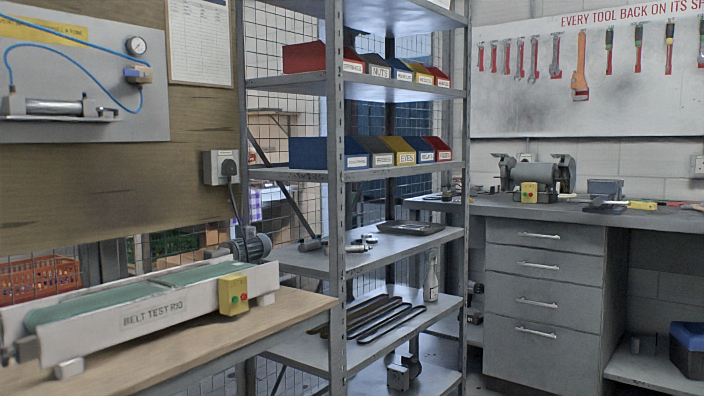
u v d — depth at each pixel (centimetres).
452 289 315.3
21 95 111.7
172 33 140.6
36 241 116.6
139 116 134.2
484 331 234.6
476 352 284.9
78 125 121.8
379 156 176.5
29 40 112.3
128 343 111.3
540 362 220.5
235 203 163.3
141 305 107.2
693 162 231.0
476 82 289.2
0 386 92.3
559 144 269.0
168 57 140.1
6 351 86.9
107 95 127.0
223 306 122.7
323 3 176.5
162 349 107.9
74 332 96.4
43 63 114.8
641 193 248.5
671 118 235.3
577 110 258.9
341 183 149.5
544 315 217.3
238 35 166.0
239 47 166.3
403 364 225.1
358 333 186.3
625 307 253.9
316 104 365.3
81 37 121.1
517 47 270.0
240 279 123.5
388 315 207.8
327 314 138.1
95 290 116.3
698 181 234.3
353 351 173.0
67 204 121.6
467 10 215.9
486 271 231.0
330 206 150.1
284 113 361.5
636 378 206.4
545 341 218.3
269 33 385.7
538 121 270.9
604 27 247.9
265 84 161.7
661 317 248.8
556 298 213.6
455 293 314.4
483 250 300.5
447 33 292.1
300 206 384.7
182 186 147.0
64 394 89.2
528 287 220.3
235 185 162.8
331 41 143.8
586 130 257.4
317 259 170.4
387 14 193.1
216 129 155.4
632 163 249.5
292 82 154.8
